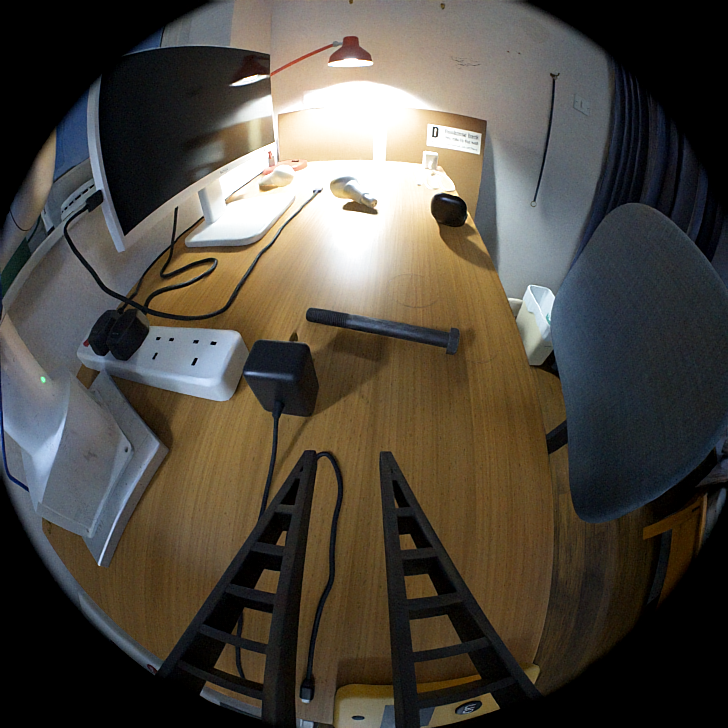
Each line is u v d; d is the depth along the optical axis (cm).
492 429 20.7
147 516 14.5
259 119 41.5
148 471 16.3
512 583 12.5
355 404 22.4
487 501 17.0
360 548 15.3
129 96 8.6
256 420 21.2
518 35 25.4
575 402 34.6
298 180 62.1
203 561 13.3
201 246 40.4
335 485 18.2
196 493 16.8
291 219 44.6
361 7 27.7
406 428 21.0
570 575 54.0
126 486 14.4
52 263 15.5
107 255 28.2
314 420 21.4
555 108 50.2
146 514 14.6
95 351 20.7
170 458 18.3
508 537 15.0
